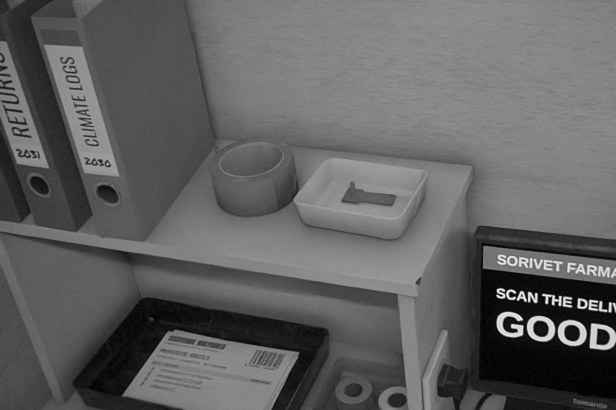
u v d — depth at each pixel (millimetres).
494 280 1064
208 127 1184
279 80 1150
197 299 1409
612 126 1032
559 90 1029
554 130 1059
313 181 1059
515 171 1108
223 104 1202
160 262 1390
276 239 1022
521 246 1039
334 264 975
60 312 1267
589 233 1122
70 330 1293
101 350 1325
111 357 1347
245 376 1307
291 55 1123
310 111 1161
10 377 1290
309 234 1024
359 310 1305
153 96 1039
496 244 1047
